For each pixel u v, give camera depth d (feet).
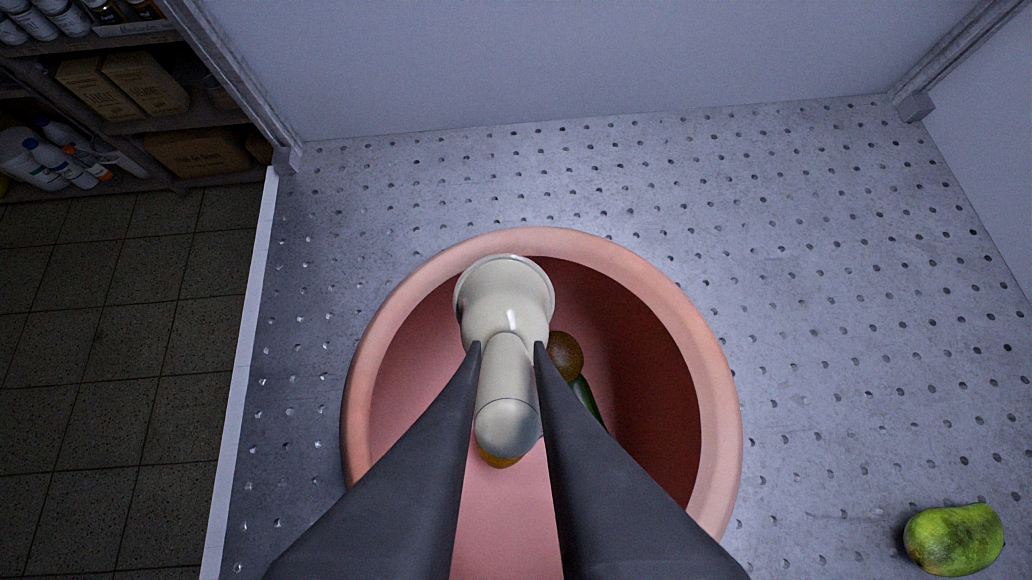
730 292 2.235
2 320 5.110
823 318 2.164
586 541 0.210
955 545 1.601
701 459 1.029
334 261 2.416
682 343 1.133
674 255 2.328
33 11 3.408
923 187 2.447
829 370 2.062
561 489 0.261
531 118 2.694
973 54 2.309
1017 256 2.192
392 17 1.993
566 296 1.929
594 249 1.215
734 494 0.983
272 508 1.905
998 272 2.230
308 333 2.221
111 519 4.226
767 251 2.320
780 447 1.936
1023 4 2.041
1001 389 2.001
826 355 2.091
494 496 1.807
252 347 2.211
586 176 2.549
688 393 1.565
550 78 2.408
